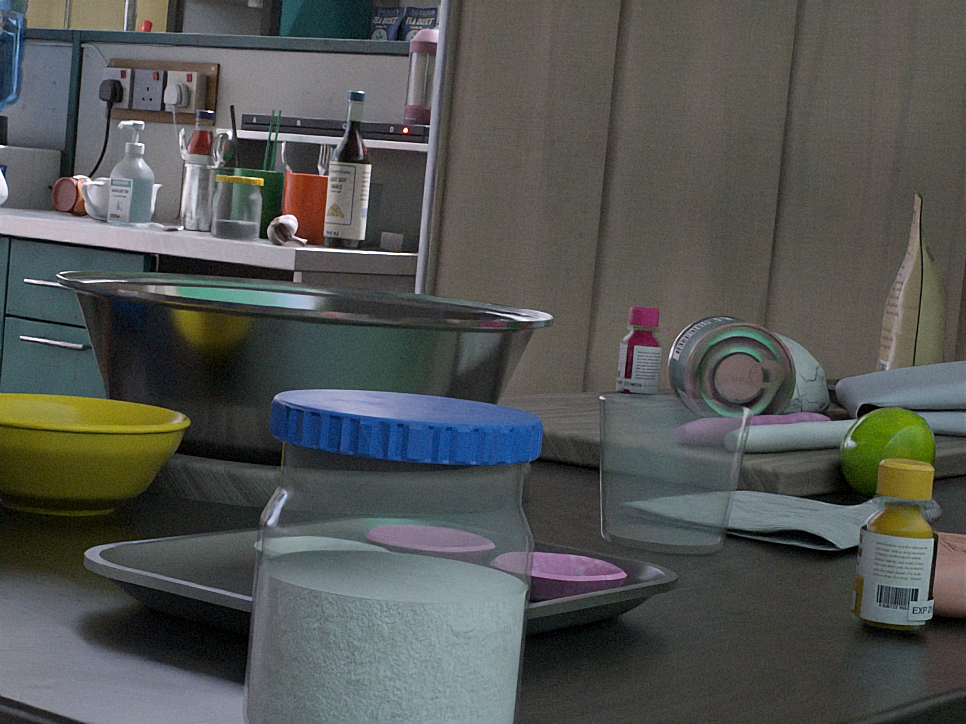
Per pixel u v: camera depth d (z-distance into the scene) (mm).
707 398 1421
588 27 2481
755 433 1296
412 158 4076
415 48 3898
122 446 947
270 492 1042
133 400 1100
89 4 9931
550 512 1115
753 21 2360
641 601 834
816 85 2325
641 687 724
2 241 4031
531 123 2533
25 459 940
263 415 1063
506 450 588
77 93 4636
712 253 2390
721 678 750
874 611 860
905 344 1677
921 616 860
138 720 621
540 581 824
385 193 4116
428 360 1071
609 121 2478
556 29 2504
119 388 1108
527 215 2535
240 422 1067
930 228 2251
